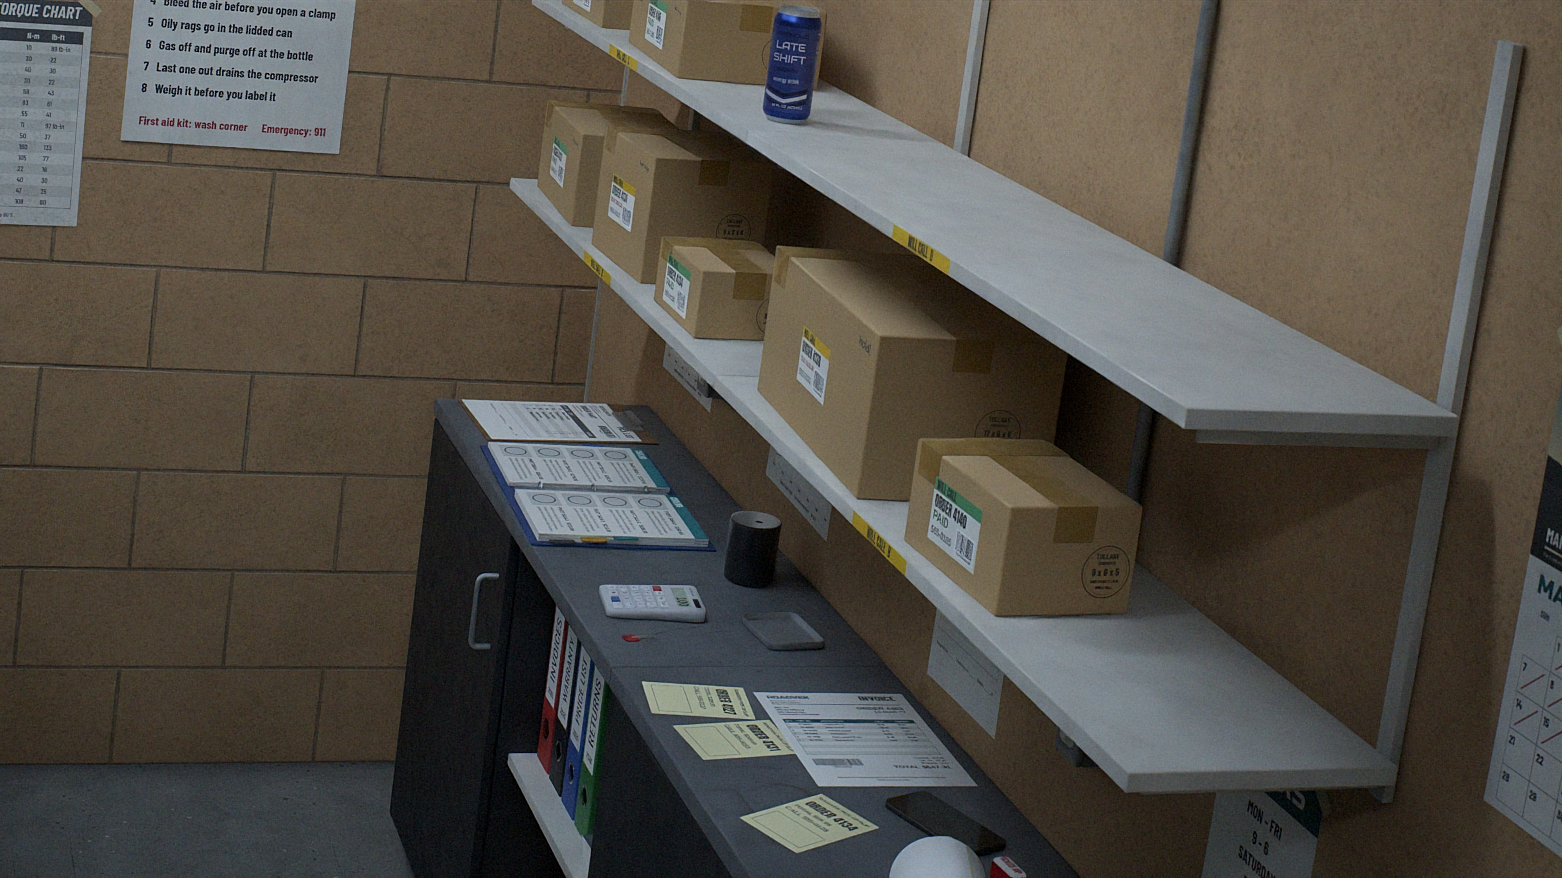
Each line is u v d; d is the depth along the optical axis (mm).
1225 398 2183
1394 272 2401
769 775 3055
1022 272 2597
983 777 3127
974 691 3199
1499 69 2247
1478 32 2305
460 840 4041
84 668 4764
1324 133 2537
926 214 2843
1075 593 2553
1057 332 2378
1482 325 2263
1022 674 2387
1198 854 2650
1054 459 2694
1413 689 2315
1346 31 2514
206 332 4731
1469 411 2271
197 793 4736
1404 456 2360
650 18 3801
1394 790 2329
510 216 4874
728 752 3107
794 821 2935
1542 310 2184
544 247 4905
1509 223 2238
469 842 3985
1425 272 2353
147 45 4610
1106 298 2523
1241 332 2446
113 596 4759
